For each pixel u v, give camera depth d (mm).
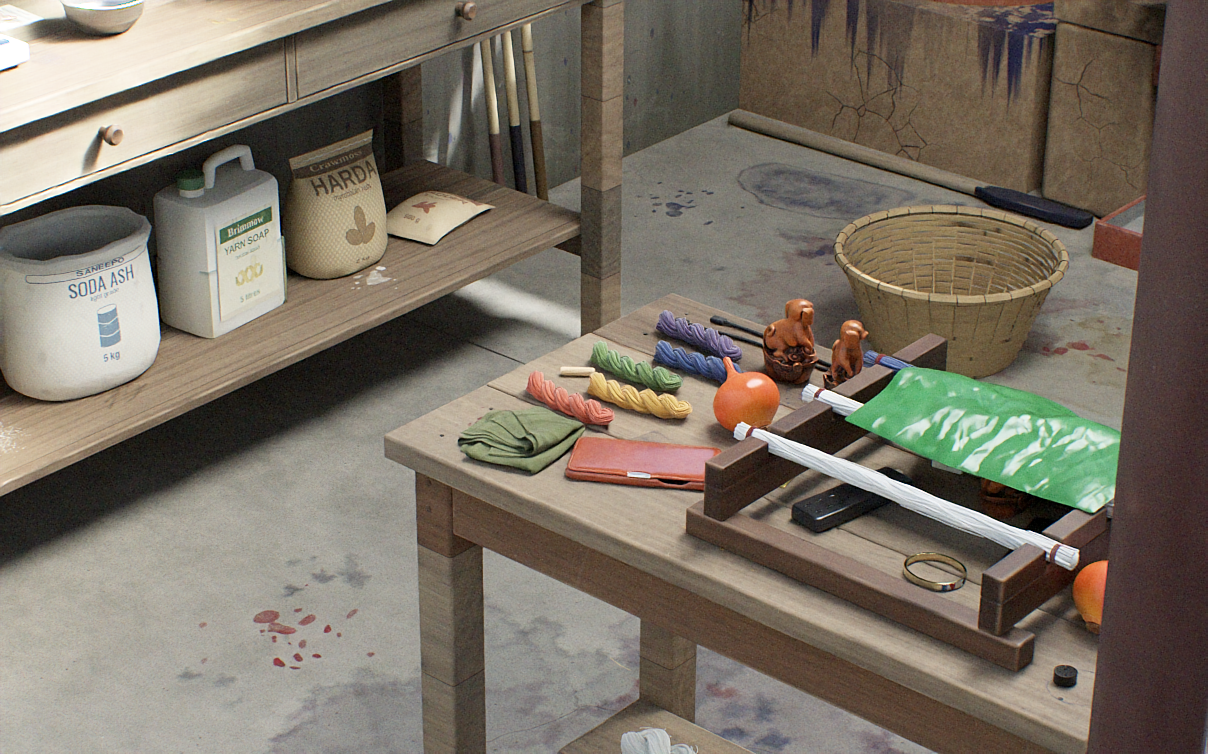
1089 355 4799
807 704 3774
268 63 3931
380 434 4510
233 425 4537
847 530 2702
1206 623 1731
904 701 2538
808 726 3724
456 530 2902
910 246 4907
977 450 2651
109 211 4154
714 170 5591
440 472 2839
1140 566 1714
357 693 3794
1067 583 2539
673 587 2700
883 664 2499
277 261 4357
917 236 4907
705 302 4996
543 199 5325
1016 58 5379
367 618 3977
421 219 4661
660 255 5192
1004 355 4699
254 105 3935
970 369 4687
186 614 3985
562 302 4993
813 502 2715
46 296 3993
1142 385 1665
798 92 5791
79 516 4251
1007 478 2606
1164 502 1684
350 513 4264
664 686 3359
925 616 2511
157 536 4195
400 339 4845
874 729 3718
